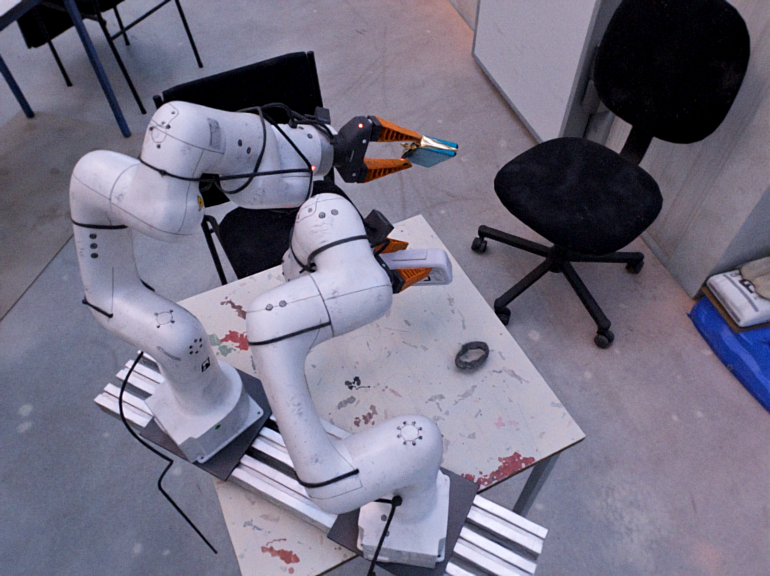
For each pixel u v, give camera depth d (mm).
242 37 3214
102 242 782
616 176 1816
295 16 3343
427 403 1086
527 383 1109
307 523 959
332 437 1012
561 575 1572
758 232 1885
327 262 676
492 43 2746
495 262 2231
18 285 2179
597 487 1712
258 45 3164
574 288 2023
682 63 1612
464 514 920
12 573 1592
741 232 1849
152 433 1007
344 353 1153
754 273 1911
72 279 2201
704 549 1610
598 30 2038
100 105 2852
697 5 1527
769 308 1856
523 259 2238
